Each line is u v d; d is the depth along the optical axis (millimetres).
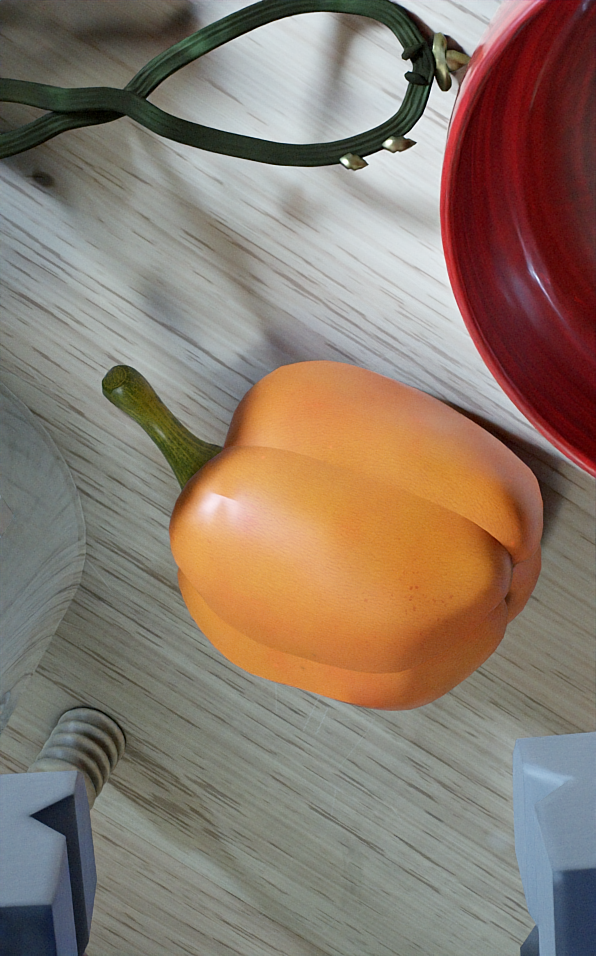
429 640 604
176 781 752
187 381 672
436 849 735
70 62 630
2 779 109
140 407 632
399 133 593
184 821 760
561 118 577
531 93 572
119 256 657
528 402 573
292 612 604
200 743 741
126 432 687
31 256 666
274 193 633
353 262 636
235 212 639
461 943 752
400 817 732
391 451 607
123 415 685
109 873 782
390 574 597
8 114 644
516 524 608
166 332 665
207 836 760
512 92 569
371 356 650
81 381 683
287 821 747
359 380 629
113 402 630
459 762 714
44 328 677
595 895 97
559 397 586
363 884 751
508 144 577
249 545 600
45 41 629
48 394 688
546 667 687
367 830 739
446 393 649
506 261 586
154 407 635
